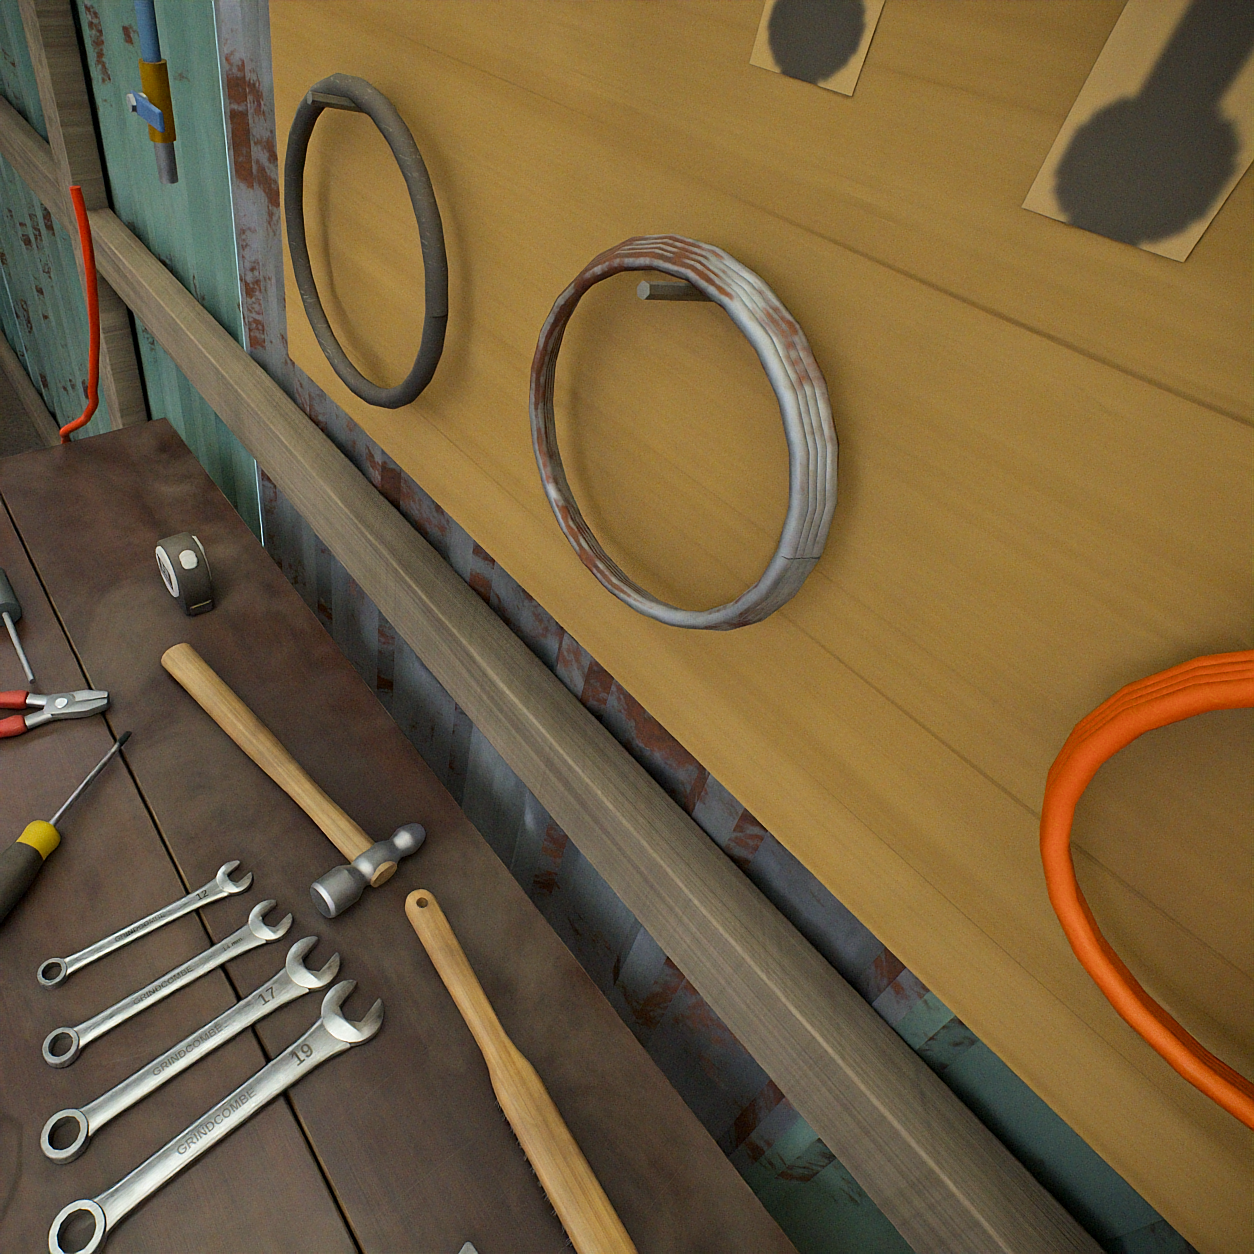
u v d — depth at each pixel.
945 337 0.260
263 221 0.832
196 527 1.002
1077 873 0.282
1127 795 0.260
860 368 0.286
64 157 1.156
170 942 0.651
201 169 0.918
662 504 0.387
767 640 0.361
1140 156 0.209
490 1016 0.592
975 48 0.229
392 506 0.765
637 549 0.412
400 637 0.890
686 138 0.312
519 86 0.374
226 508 1.031
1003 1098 0.437
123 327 1.330
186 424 1.269
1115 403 0.229
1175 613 0.234
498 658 0.642
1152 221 0.211
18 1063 0.584
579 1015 0.634
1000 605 0.273
